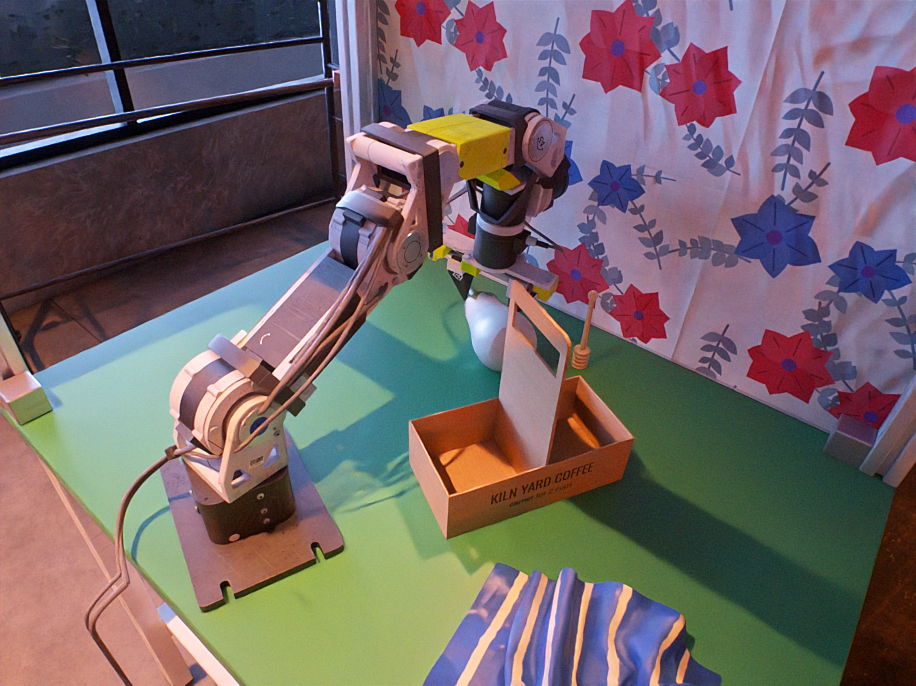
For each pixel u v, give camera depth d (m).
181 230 2.437
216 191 2.489
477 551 0.558
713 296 0.719
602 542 0.572
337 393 0.715
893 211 0.562
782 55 0.561
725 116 0.618
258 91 1.504
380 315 0.844
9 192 1.892
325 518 0.566
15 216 1.935
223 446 0.484
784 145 0.596
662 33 0.619
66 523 1.414
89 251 2.177
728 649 0.495
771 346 0.701
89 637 1.207
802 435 0.700
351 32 0.830
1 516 1.416
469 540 0.567
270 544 0.541
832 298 0.634
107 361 0.737
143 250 2.342
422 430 0.613
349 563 0.541
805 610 0.526
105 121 1.306
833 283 0.626
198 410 0.468
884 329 0.615
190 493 0.546
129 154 2.145
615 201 0.743
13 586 1.280
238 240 2.524
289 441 0.639
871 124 0.542
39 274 2.070
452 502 0.534
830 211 0.597
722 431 0.699
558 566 0.550
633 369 0.780
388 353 0.779
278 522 0.557
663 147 0.674
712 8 0.579
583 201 0.771
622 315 0.814
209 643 0.477
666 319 0.774
